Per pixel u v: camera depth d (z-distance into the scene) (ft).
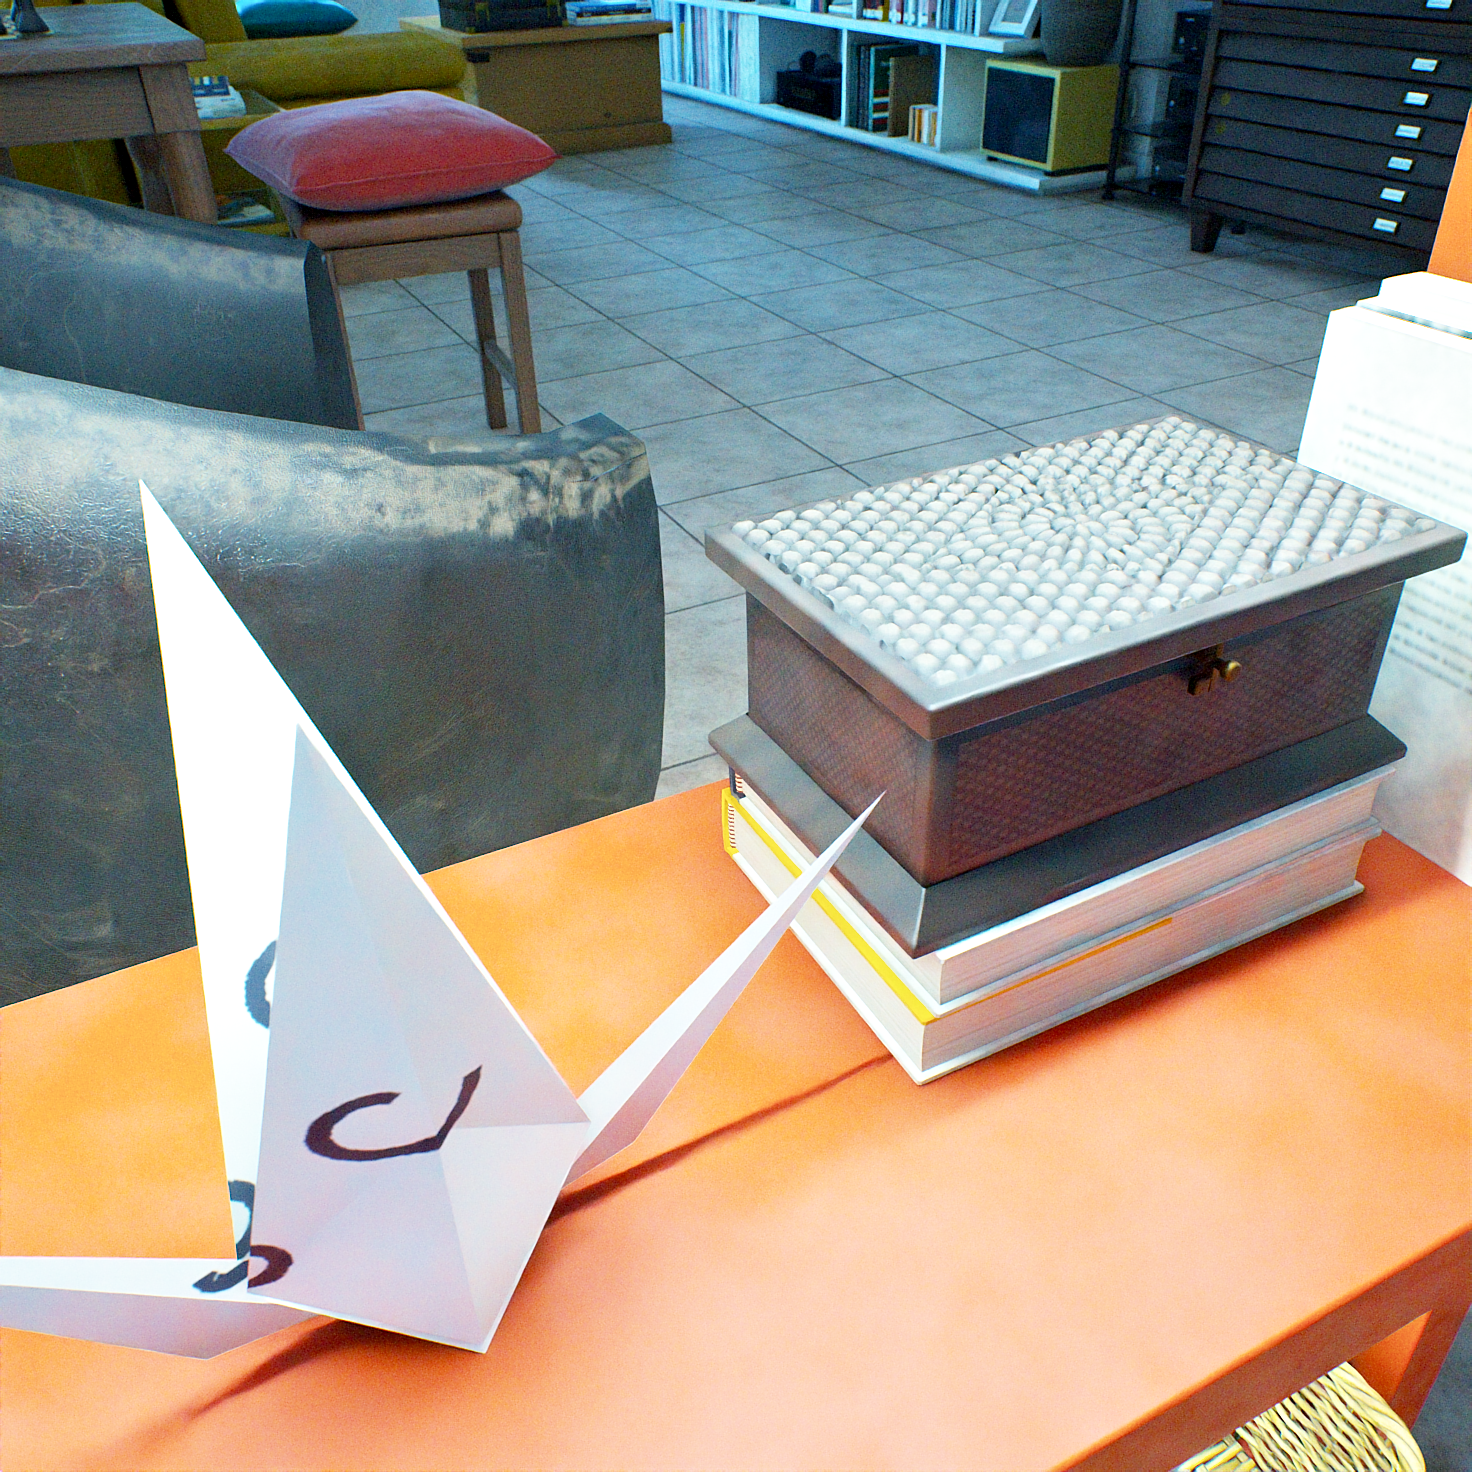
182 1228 1.253
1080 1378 1.108
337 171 5.929
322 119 6.169
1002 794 1.266
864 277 10.659
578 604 2.325
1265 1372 1.155
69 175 11.442
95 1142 1.341
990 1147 1.308
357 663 2.024
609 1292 1.185
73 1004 1.507
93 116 5.134
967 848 1.281
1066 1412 1.084
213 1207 1.272
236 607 1.879
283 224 10.403
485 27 14.699
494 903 1.636
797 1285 1.186
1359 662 1.453
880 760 1.286
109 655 1.841
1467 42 8.496
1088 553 1.342
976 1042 1.401
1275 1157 1.290
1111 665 1.200
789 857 1.538
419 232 6.322
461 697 2.176
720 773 4.869
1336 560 1.328
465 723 2.208
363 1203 1.016
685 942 1.568
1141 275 10.493
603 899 1.637
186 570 0.958
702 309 10.002
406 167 6.080
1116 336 9.182
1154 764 1.362
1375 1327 1.235
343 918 0.775
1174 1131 1.319
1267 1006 1.459
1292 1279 1.180
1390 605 1.429
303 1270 1.059
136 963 2.175
